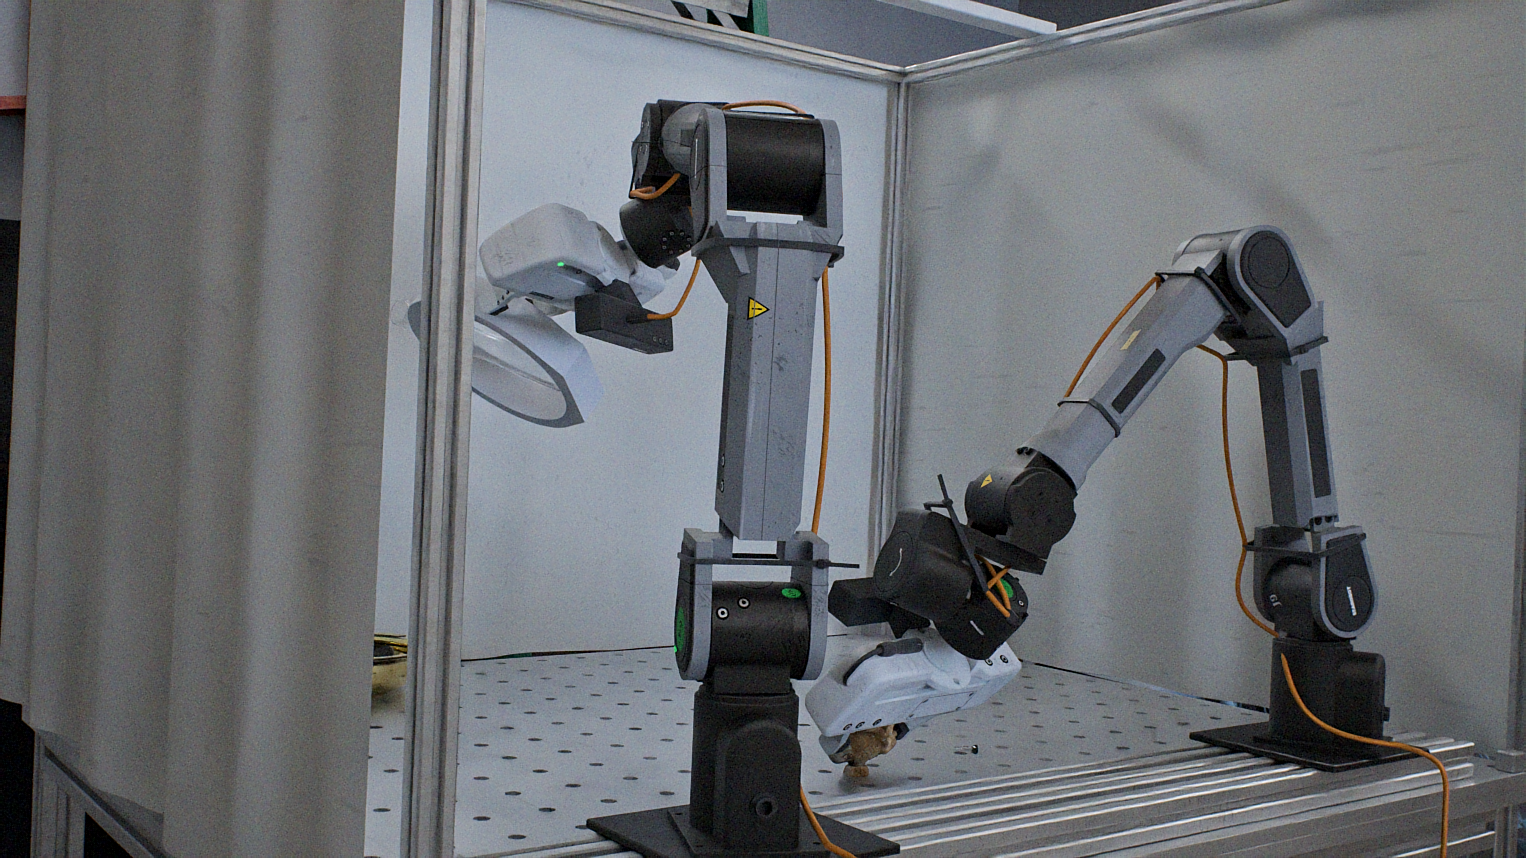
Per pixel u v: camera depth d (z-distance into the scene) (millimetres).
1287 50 1625
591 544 1832
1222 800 1114
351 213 760
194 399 938
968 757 1324
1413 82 1504
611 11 1786
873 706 1150
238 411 907
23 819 3103
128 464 1087
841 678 1136
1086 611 1821
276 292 825
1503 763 1355
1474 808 1306
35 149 1383
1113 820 1042
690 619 891
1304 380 1237
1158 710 1587
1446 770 1300
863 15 5070
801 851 869
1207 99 1697
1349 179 1550
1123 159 1802
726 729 888
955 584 1116
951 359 2022
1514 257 1414
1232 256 1192
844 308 2046
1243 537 1301
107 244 1160
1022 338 1915
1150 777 1141
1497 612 1420
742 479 889
